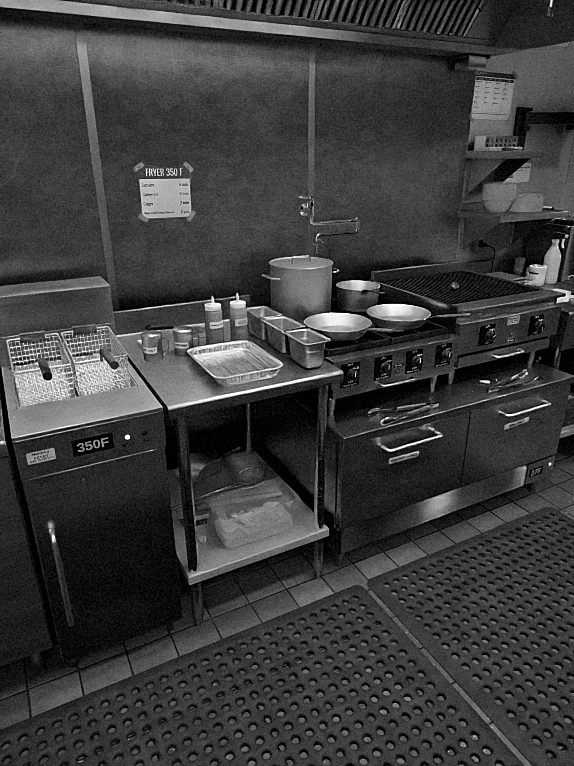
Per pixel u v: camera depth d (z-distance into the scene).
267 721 1.694
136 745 1.617
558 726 1.676
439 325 2.317
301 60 2.352
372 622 2.031
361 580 2.249
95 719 1.692
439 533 2.524
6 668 1.873
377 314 2.418
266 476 2.507
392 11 2.288
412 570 2.284
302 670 1.857
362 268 2.864
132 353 2.057
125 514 1.684
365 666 1.860
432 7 2.351
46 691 1.792
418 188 2.857
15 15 1.834
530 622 2.028
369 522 2.248
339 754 1.601
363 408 2.229
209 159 2.314
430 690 1.775
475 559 2.357
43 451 1.491
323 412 1.956
